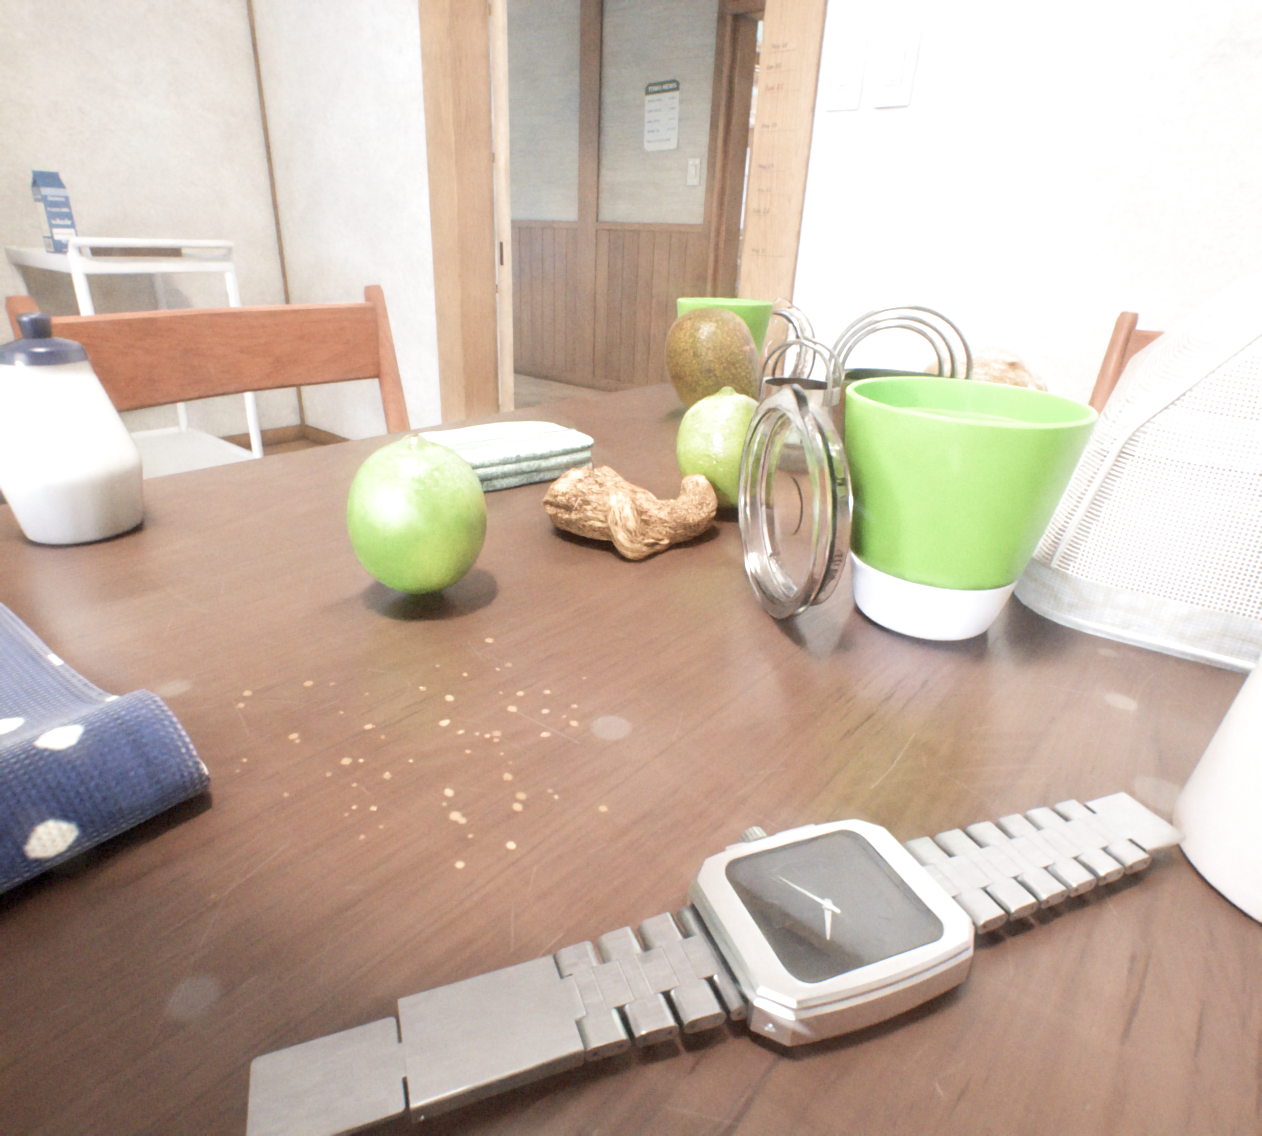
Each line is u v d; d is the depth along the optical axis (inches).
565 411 24.62
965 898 6.37
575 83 165.38
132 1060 5.21
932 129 57.20
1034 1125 5.02
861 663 10.46
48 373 12.43
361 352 37.71
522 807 7.62
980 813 7.77
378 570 10.98
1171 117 48.28
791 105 63.03
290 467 17.95
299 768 8.05
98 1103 4.95
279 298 123.72
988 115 54.64
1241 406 36.69
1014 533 9.97
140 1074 5.12
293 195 115.33
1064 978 6.04
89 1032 5.38
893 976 5.45
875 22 57.71
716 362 22.19
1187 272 49.87
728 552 14.01
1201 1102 5.19
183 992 5.68
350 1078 4.94
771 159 65.38
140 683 9.42
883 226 61.39
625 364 177.55
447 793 7.74
